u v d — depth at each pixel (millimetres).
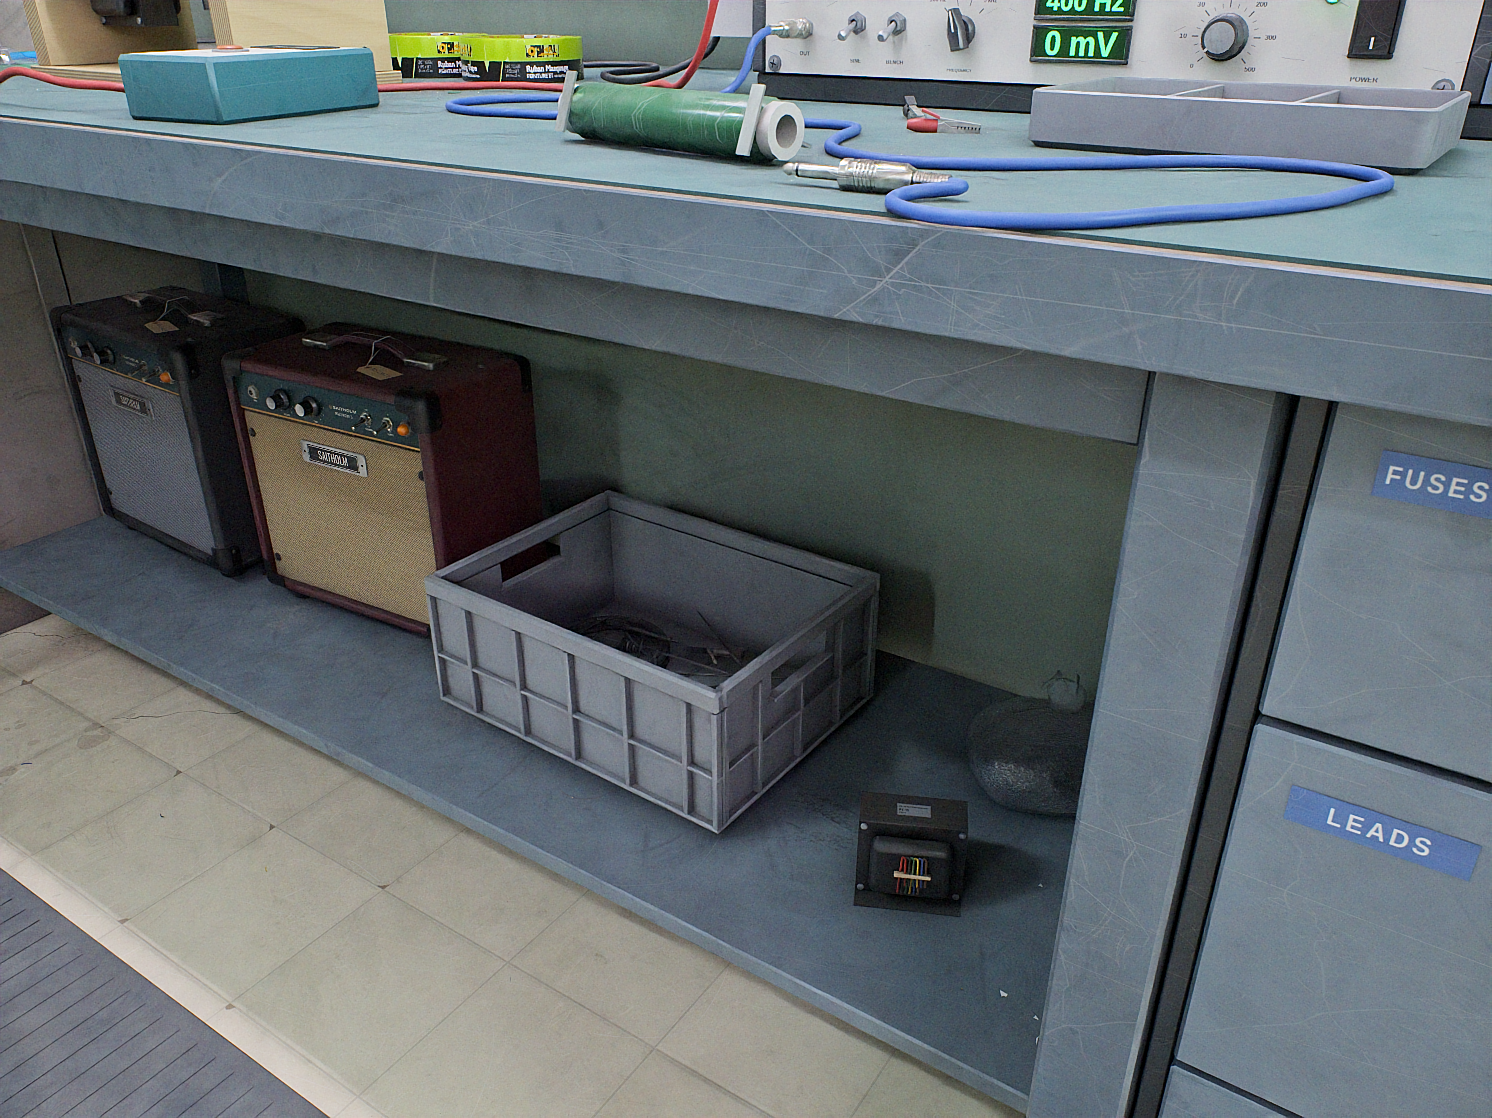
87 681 1721
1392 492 417
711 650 1368
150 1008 1164
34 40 1084
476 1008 1170
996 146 639
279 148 638
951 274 430
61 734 1598
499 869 1355
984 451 1290
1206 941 536
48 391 1810
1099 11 752
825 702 1230
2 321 1729
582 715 1160
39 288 1754
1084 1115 614
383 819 1436
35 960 1220
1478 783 447
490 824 1124
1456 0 648
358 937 1257
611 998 1182
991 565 1341
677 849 1091
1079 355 414
